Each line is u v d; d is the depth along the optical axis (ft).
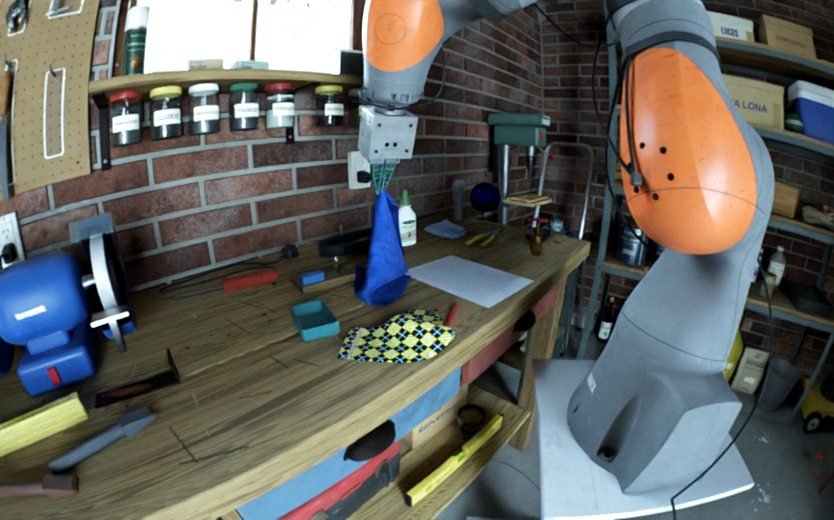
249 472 0.799
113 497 0.526
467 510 3.061
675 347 0.930
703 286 0.953
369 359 1.401
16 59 0.717
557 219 6.222
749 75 3.223
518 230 3.550
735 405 0.714
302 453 0.947
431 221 3.957
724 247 0.791
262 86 2.140
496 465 3.686
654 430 0.907
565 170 6.355
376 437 1.424
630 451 0.991
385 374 1.322
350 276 2.245
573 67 5.596
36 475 0.398
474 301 1.954
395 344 1.505
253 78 1.853
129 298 1.327
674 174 0.742
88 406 0.840
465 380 2.115
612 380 1.166
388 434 1.473
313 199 3.042
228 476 0.762
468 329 1.660
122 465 0.658
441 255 2.770
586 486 1.009
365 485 2.409
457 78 4.171
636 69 0.888
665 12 0.761
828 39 1.525
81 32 1.089
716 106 0.659
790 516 1.231
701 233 0.750
